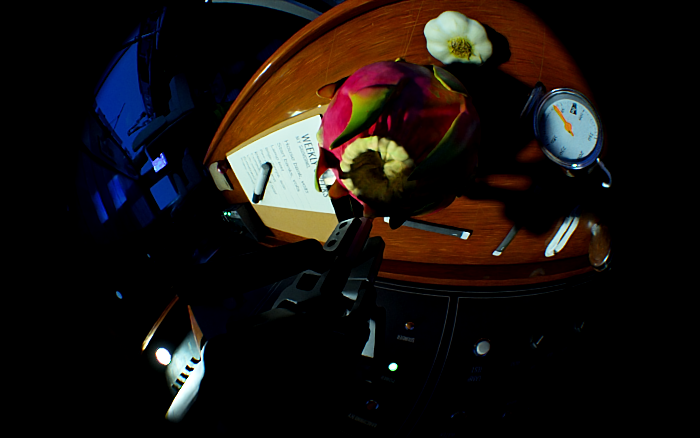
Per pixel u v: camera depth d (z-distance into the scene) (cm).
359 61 10.3
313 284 8.0
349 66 11.0
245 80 108.9
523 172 8.3
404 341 14.5
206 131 205.6
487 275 14.9
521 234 11.1
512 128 7.1
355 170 5.1
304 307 6.1
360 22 7.4
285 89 15.0
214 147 30.1
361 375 6.4
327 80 12.7
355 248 8.6
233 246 53.7
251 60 91.1
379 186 5.2
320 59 11.3
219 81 115.1
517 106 5.7
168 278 69.5
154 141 66.2
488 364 6.3
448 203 5.8
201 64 97.8
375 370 6.4
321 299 5.5
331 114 5.8
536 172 7.2
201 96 109.3
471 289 15.9
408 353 12.9
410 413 5.6
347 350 5.3
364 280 8.9
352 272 9.8
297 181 23.5
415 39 6.9
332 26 7.9
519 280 11.2
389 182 5.2
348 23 7.7
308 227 30.5
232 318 24.9
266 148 22.1
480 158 10.5
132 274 44.9
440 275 19.0
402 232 20.6
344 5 5.4
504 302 11.3
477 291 15.1
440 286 19.2
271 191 29.1
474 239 15.4
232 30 47.4
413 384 9.1
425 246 20.1
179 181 163.0
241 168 29.7
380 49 8.8
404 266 23.1
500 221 12.3
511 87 5.1
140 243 91.2
